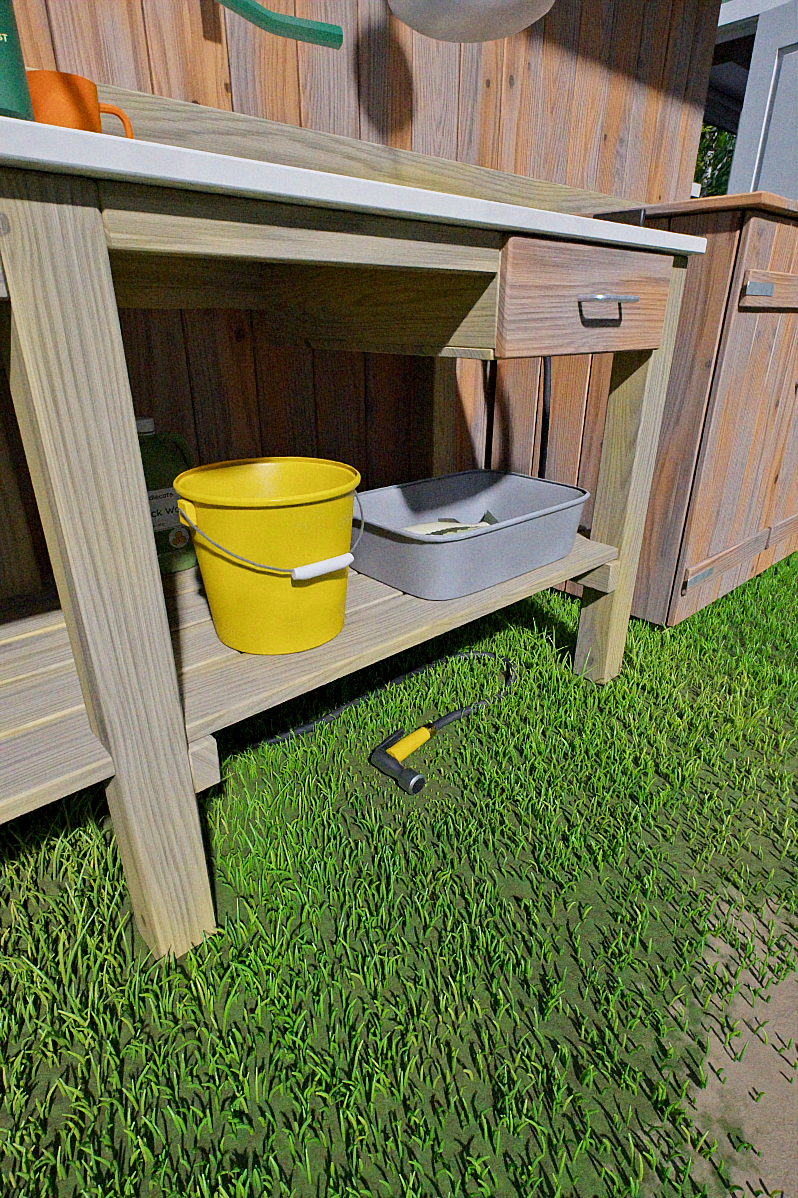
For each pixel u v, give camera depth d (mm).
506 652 1548
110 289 536
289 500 770
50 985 750
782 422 1700
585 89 1762
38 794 638
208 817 1017
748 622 1720
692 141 2170
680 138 2119
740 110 5244
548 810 1046
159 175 512
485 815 1044
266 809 1064
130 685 658
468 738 1239
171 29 1074
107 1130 637
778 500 1872
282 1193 599
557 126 1733
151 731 691
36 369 517
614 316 1005
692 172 2226
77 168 477
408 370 1643
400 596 1090
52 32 978
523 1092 668
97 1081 671
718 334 1354
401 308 974
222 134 1144
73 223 504
